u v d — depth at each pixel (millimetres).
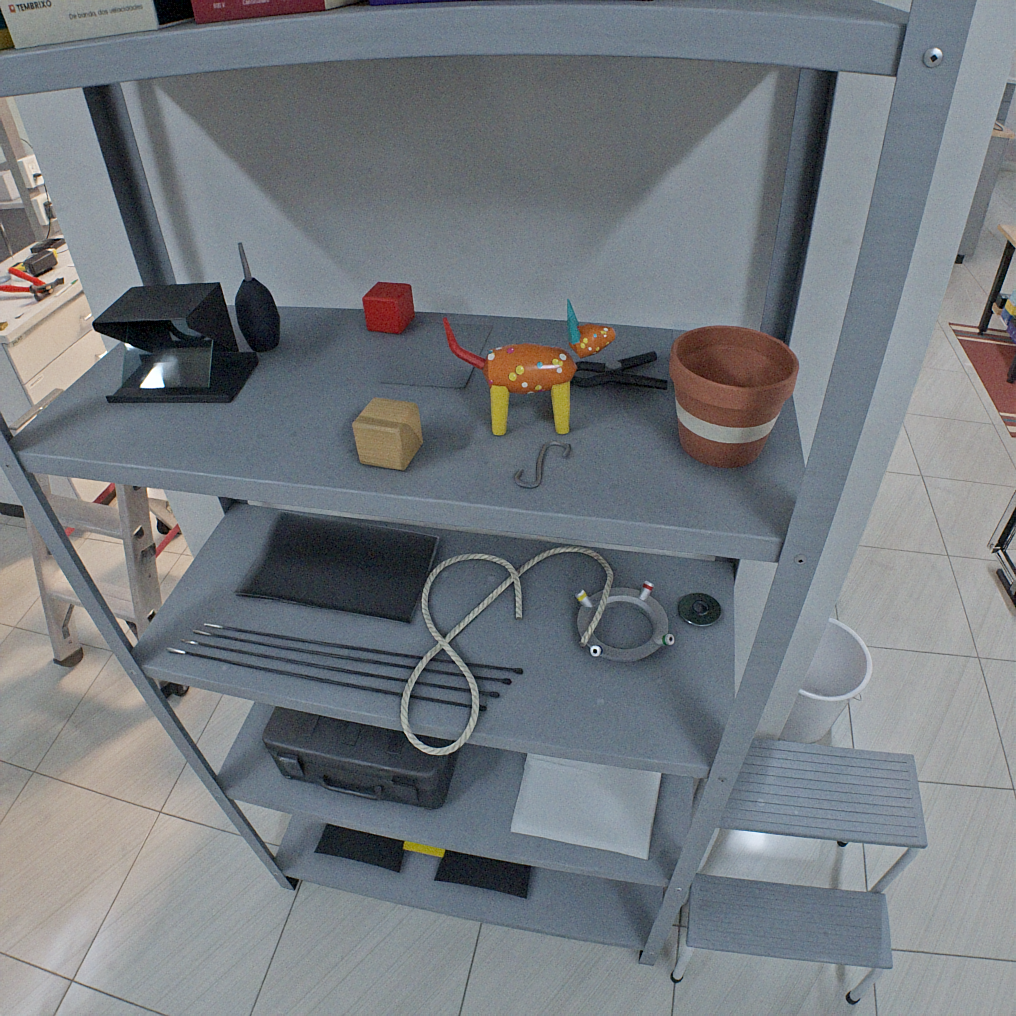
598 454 708
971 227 4162
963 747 1822
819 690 1990
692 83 743
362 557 1147
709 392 620
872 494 1052
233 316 977
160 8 456
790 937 1297
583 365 811
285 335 923
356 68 800
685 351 694
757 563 1191
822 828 1246
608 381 794
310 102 837
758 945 1291
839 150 754
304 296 1029
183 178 935
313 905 1590
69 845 1683
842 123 734
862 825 1243
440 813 1246
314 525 1183
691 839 1006
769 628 679
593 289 936
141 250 960
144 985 1434
